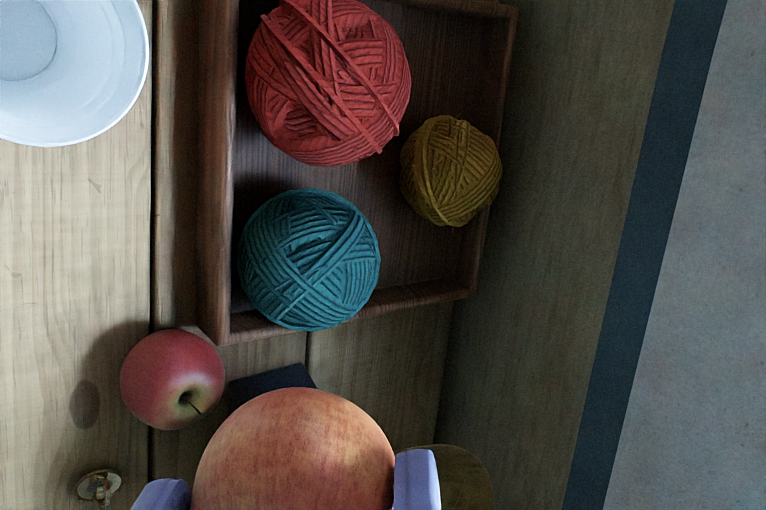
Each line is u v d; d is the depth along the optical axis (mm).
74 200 367
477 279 539
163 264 411
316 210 389
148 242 401
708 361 425
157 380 373
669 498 455
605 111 471
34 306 371
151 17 365
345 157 371
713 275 417
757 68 386
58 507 415
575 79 489
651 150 445
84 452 415
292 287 378
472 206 453
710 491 430
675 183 433
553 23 501
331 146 358
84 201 371
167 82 380
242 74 396
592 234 488
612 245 475
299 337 494
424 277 544
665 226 441
